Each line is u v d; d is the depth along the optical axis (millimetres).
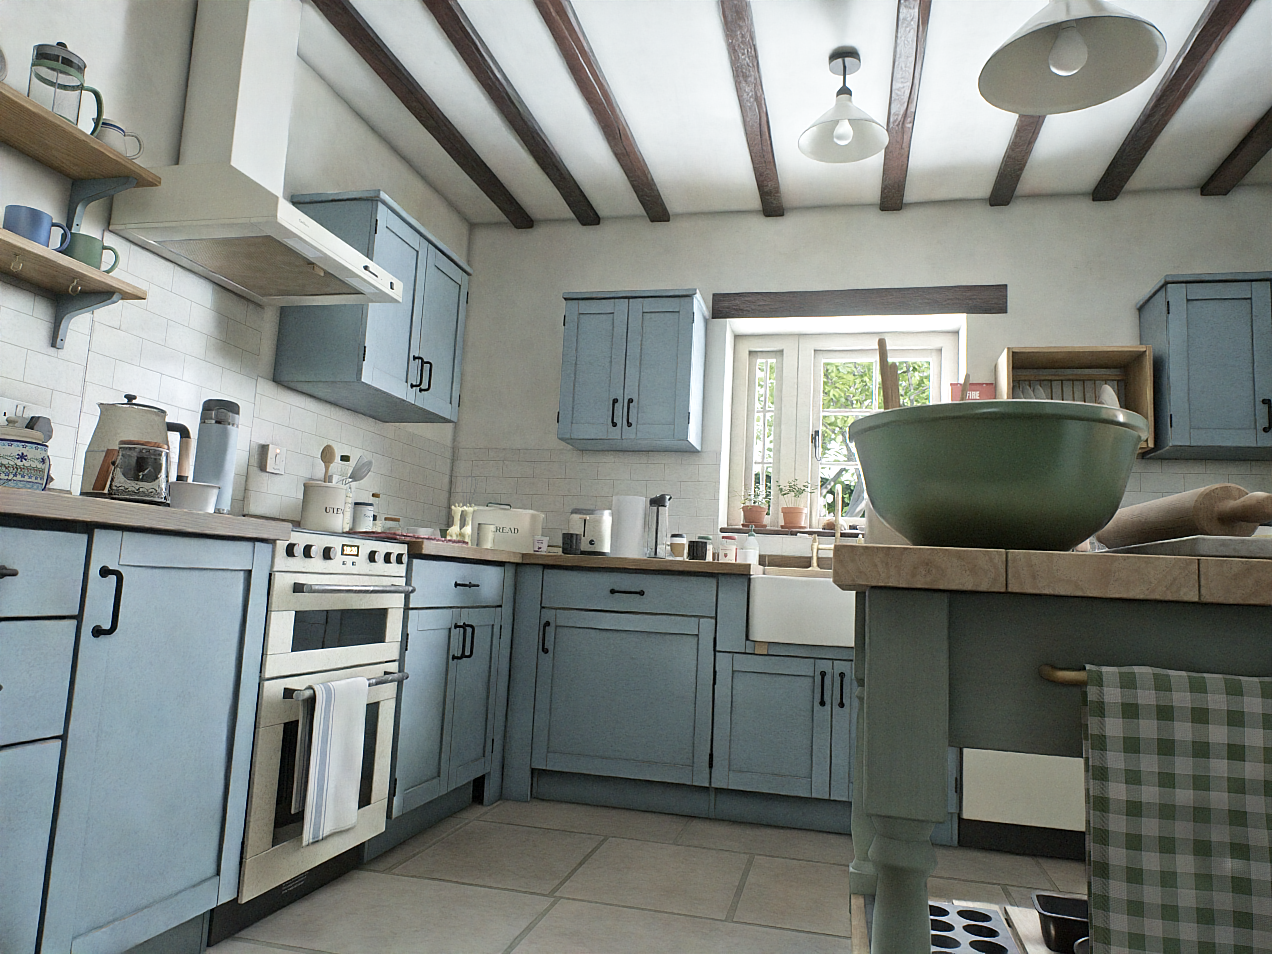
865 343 4033
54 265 1871
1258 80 2816
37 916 1397
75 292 2056
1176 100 2889
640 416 3641
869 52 2775
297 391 2975
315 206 2907
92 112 2164
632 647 3250
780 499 4029
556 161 3545
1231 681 684
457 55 2906
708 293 3974
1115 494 838
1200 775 679
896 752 757
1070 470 805
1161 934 670
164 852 1669
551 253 4182
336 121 3179
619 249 4104
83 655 1471
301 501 3010
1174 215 3559
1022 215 3698
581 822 3026
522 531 3564
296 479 2980
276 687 1981
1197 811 677
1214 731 680
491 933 2046
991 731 764
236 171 2138
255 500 2777
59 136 1892
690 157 3515
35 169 2017
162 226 2168
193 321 2499
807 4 2564
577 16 2672
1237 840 668
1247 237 3485
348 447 3285
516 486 4058
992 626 775
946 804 745
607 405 3681
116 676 1550
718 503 3828
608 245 4119
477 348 4207
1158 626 744
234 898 1964
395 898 2234
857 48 2758
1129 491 3455
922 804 747
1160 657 741
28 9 1992
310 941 1952
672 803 3202
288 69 2616
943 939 1658
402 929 2042
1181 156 3310
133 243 2286
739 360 4160
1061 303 3615
